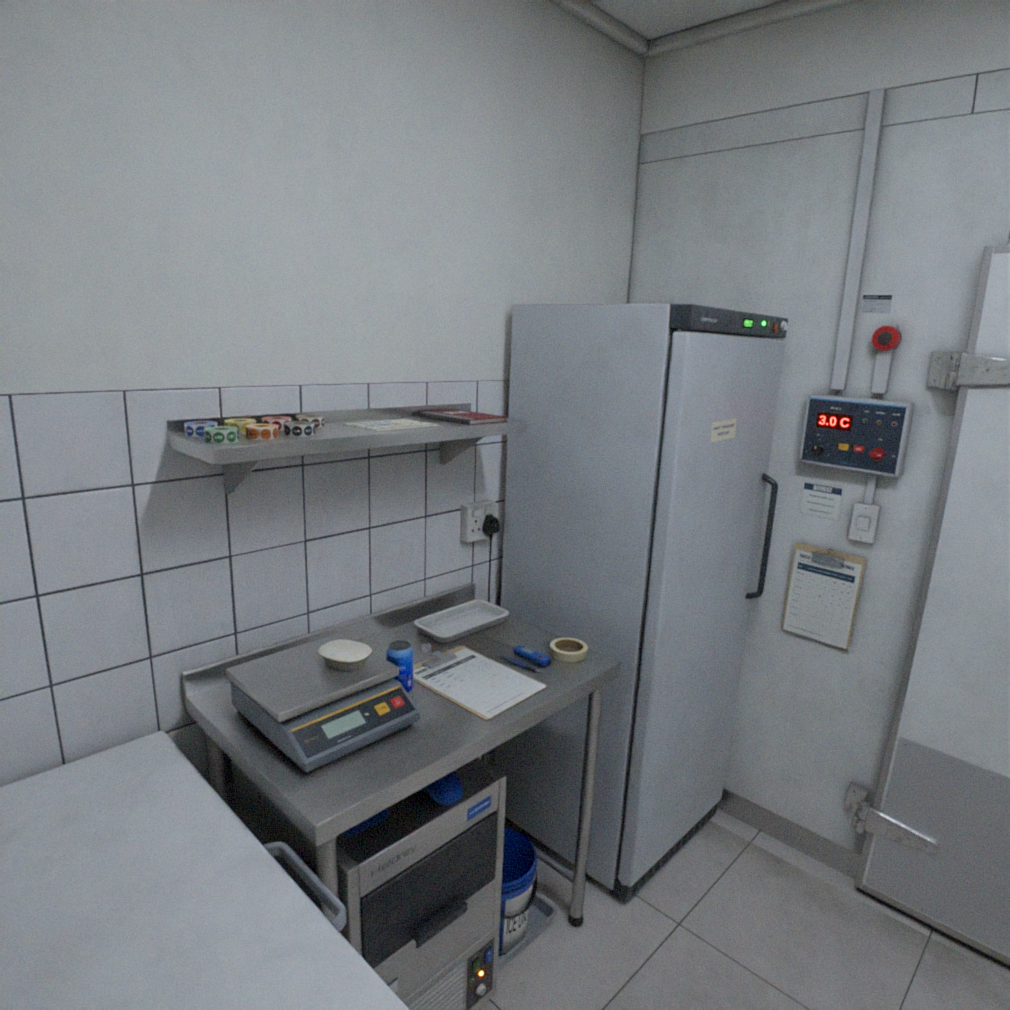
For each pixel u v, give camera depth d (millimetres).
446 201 1839
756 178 2127
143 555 1439
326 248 1610
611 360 1812
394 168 1700
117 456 1362
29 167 1157
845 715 2184
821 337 2065
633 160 2398
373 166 1655
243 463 1450
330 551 1791
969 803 1877
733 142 2160
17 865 1090
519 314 2018
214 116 1364
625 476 1837
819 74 1946
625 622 1911
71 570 1340
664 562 1791
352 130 1594
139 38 1235
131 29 1222
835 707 2204
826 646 2197
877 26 1818
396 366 1830
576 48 2080
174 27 1274
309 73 1489
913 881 2016
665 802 2107
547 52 1995
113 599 1411
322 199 1576
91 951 944
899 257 1879
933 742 1926
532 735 2256
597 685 1750
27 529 1270
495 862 1590
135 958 939
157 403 1399
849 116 1909
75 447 1303
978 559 1783
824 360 2070
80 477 1320
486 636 1939
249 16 1370
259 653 1663
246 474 1448
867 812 2073
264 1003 886
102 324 1296
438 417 1836
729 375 1840
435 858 1423
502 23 1851
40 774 1325
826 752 2247
